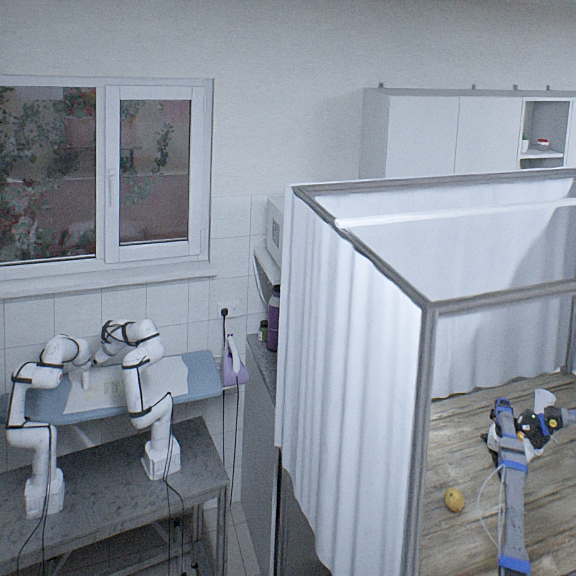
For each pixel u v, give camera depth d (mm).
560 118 3248
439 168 2913
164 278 2700
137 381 2215
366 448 1531
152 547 2791
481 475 2200
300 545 2546
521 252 2731
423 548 1877
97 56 2523
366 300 1552
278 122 2882
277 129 2885
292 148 2929
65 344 2174
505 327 2731
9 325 2536
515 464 1780
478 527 1969
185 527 2910
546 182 2716
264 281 2971
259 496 2714
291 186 2171
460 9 3196
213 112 2759
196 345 2878
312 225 1911
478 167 3005
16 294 2465
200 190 2802
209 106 2785
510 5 3319
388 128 2770
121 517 2091
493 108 2990
